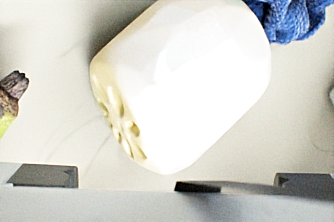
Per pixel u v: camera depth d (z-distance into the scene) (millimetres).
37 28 323
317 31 422
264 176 427
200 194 79
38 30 324
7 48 317
